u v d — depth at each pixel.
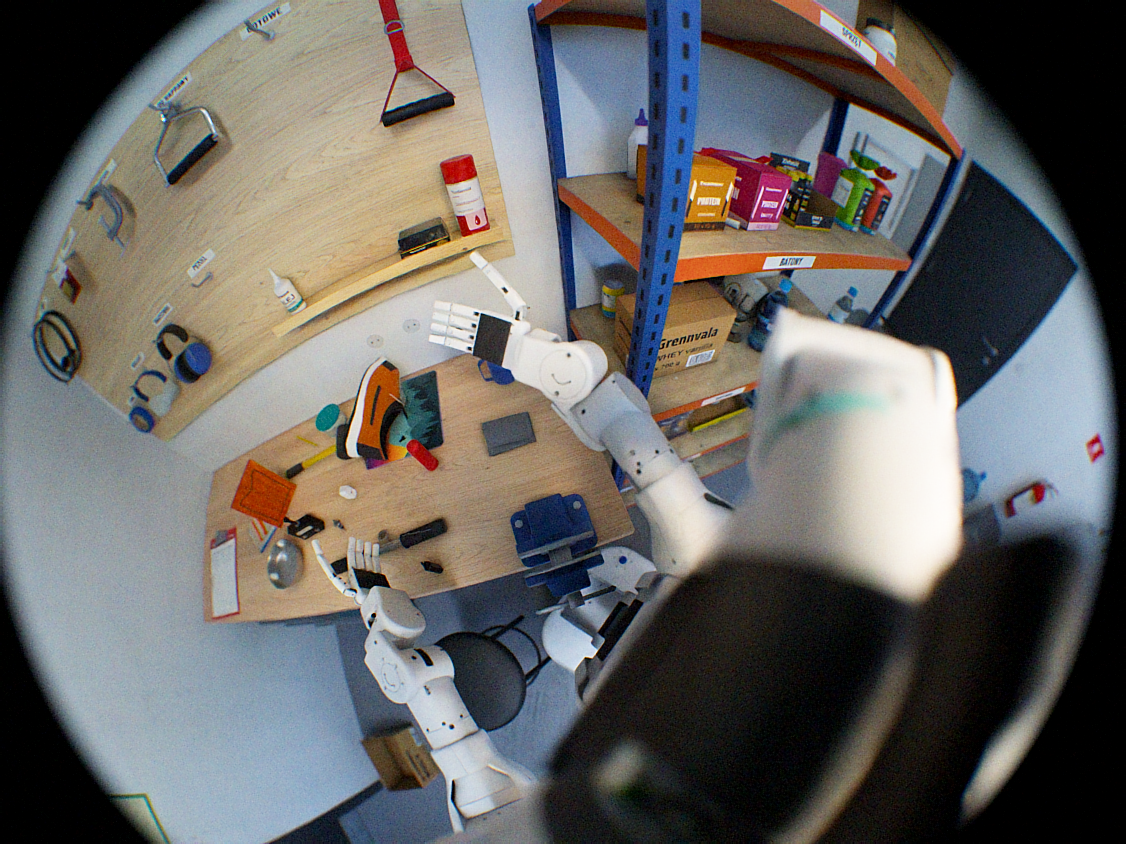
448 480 0.768
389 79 0.248
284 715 0.732
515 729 1.124
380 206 0.475
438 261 0.644
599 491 0.717
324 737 0.852
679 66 0.131
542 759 1.035
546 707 1.172
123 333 0.275
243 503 0.608
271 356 0.647
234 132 0.172
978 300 0.603
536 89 0.361
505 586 1.469
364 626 1.403
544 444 0.786
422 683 0.337
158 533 0.536
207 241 0.313
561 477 0.742
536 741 1.087
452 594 1.469
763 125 0.436
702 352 0.741
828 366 0.105
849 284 1.110
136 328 0.303
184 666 0.413
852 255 0.385
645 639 0.108
